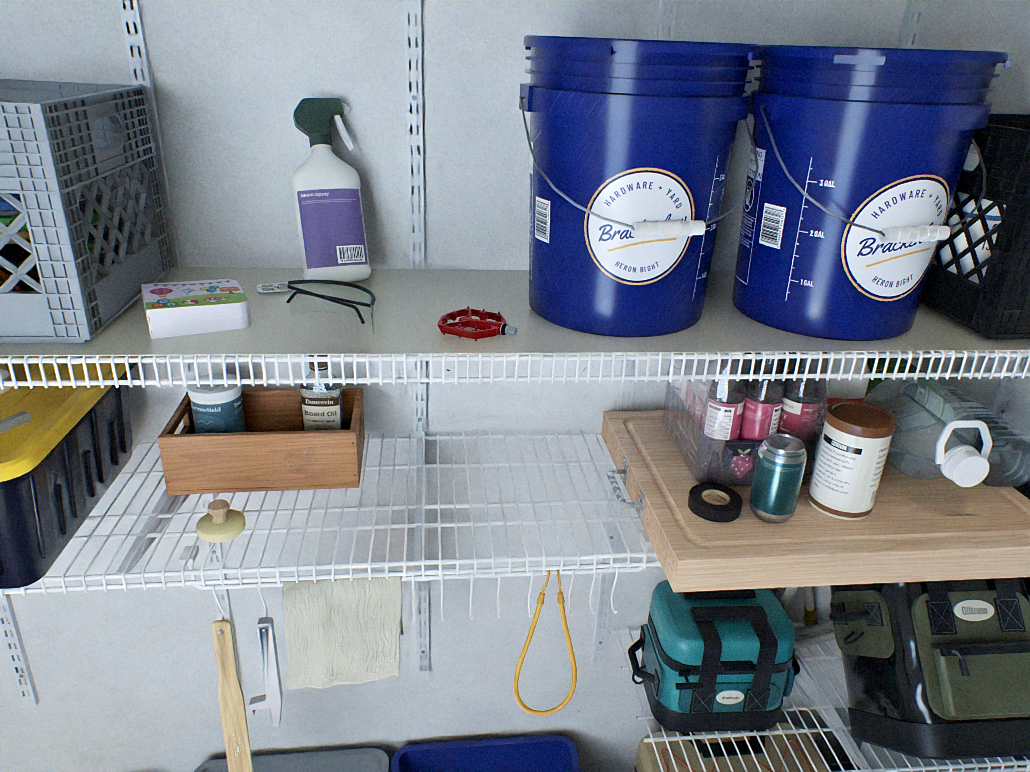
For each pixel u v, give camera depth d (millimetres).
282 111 1208
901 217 992
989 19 1273
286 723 1732
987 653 1259
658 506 1151
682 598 1469
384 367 1405
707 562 1039
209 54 1164
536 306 1110
